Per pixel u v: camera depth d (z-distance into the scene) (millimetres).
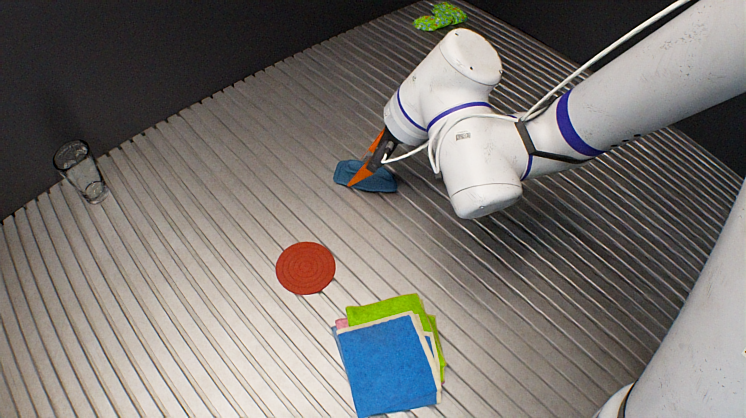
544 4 1180
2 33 566
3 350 615
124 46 768
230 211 821
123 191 835
